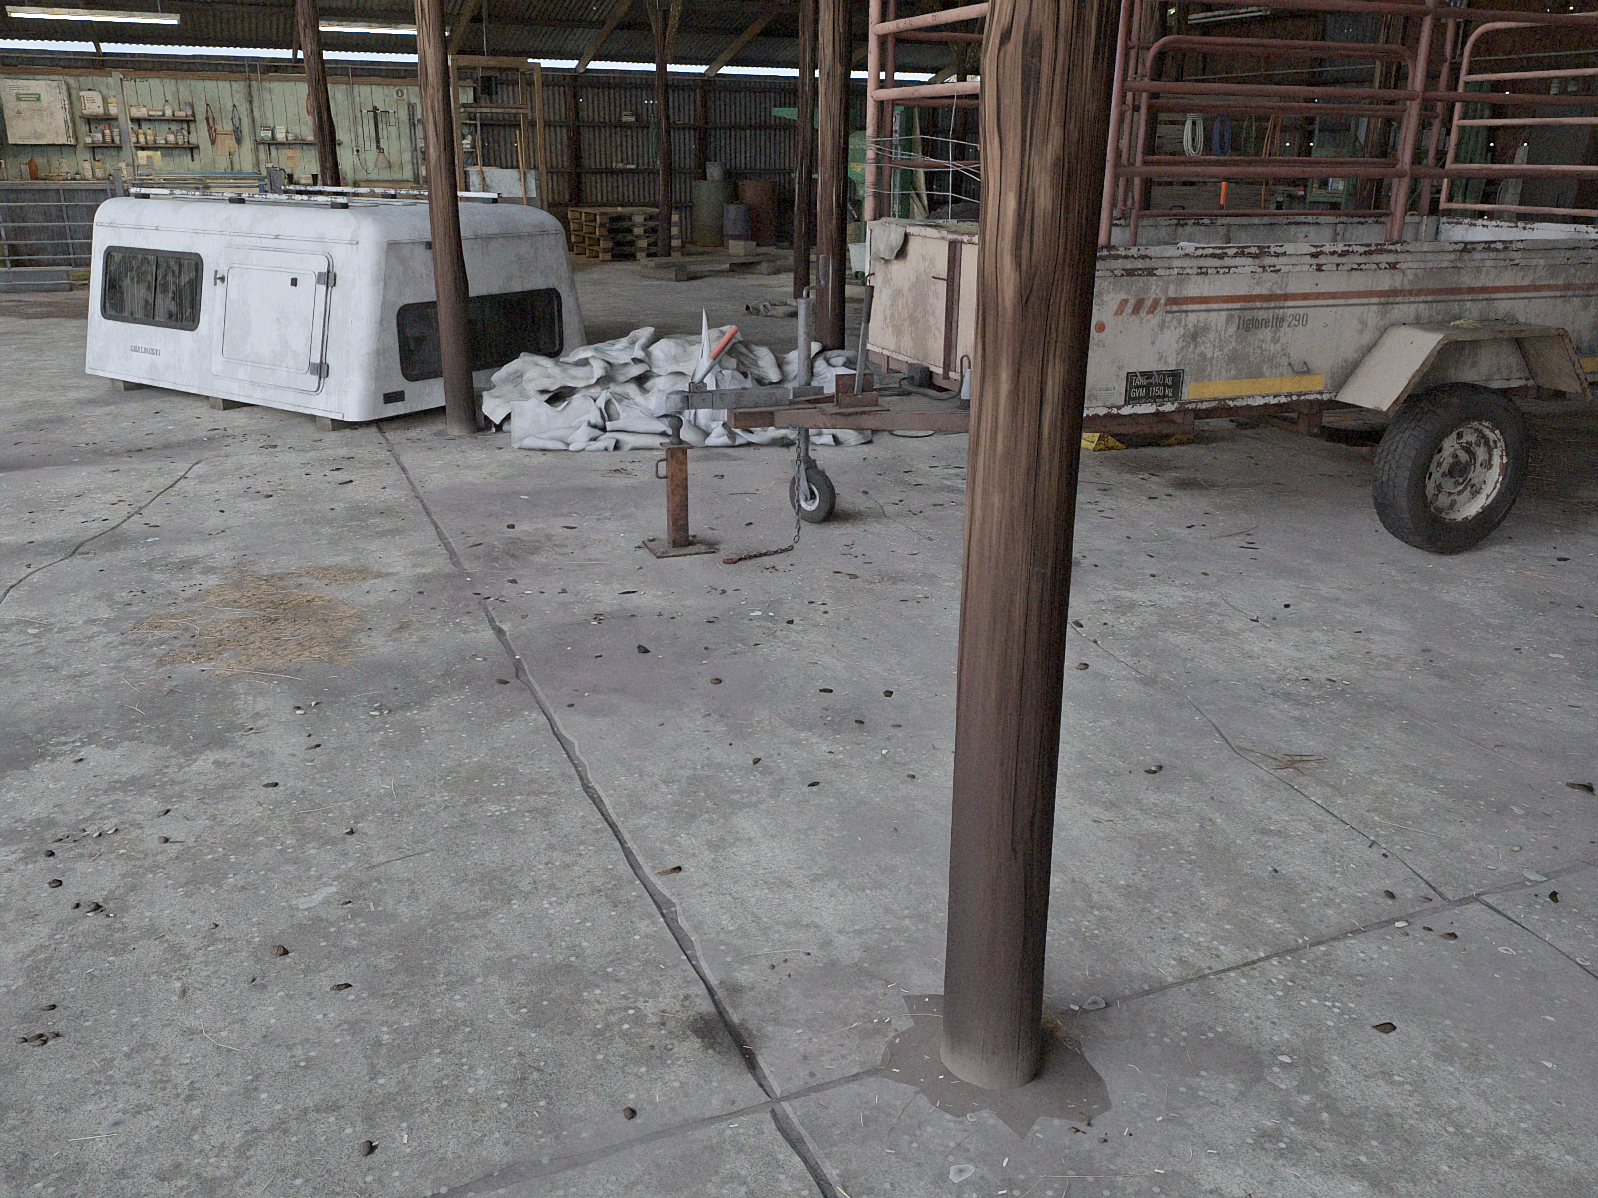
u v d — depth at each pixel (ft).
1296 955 7.195
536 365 20.226
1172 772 9.310
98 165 49.997
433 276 20.244
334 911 7.504
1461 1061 6.366
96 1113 5.922
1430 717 10.274
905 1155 5.729
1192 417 13.405
